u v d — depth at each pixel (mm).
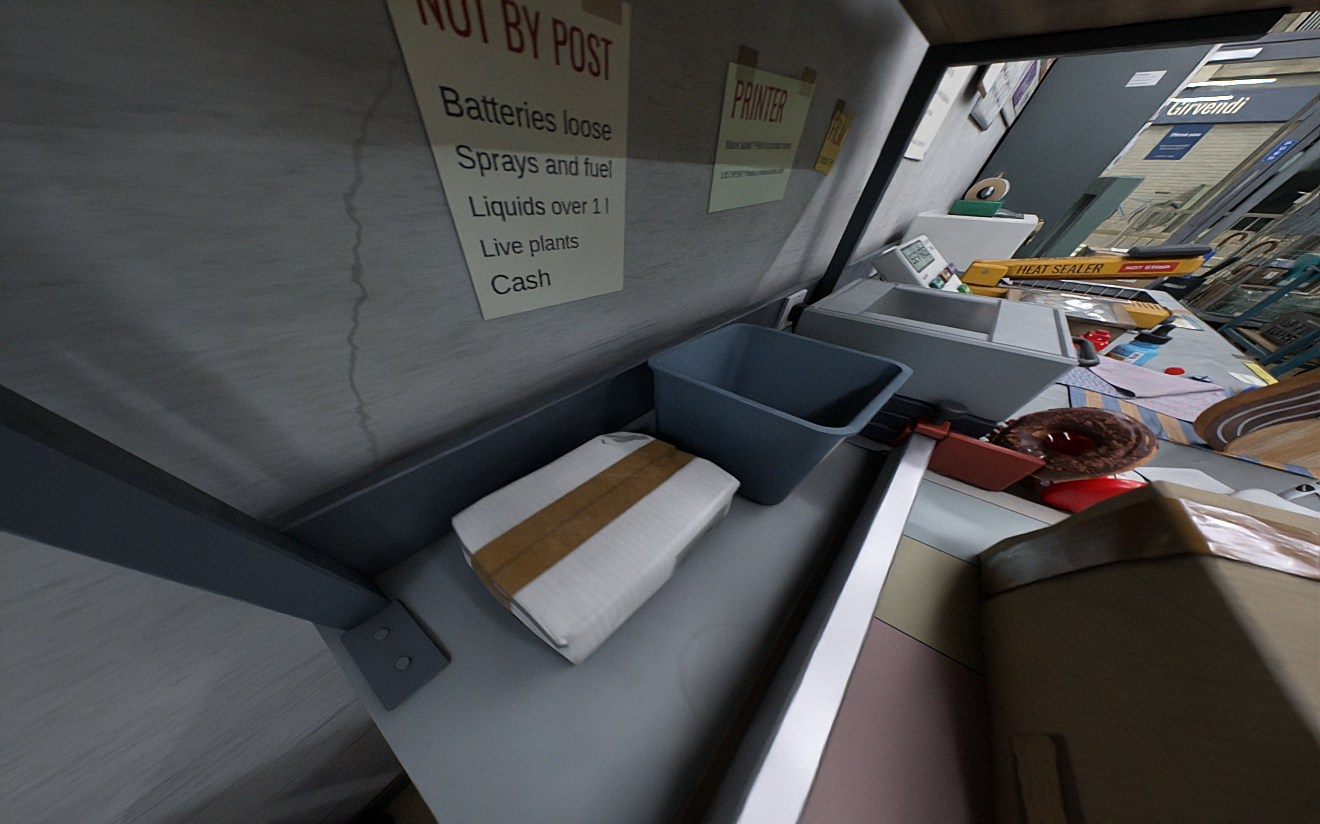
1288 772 106
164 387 161
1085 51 410
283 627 281
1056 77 1642
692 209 361
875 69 476
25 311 126
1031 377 303
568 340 335
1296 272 2662
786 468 284
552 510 237
